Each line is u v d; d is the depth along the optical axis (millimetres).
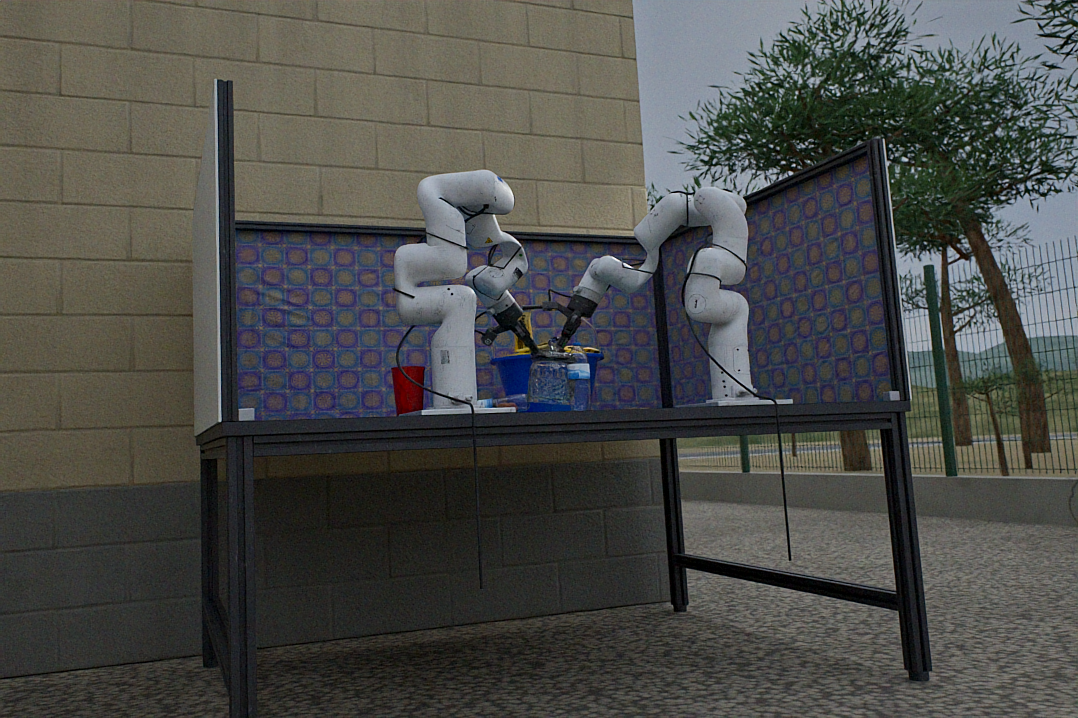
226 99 1948
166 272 3164
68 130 3114
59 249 3054
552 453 3576
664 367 3584
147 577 3016
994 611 3199
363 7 3547
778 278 2967
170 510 3067
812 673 2483
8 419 2935
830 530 6036
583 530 3579
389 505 3327
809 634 2963
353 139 3463
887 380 2528
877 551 4900
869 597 2528
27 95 3083
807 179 2817
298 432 1901
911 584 2386
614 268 2604
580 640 3023
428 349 3301
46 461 2957
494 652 2903
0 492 2904
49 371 2998
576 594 3533
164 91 3242
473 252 3410
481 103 3670
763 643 2864
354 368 3201
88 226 3095
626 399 3543
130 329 3101
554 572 3513
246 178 3303
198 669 2849
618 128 3878
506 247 2480
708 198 2392
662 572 3674
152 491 3056
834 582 2650
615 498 3645
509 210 2295
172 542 3059
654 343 3617
